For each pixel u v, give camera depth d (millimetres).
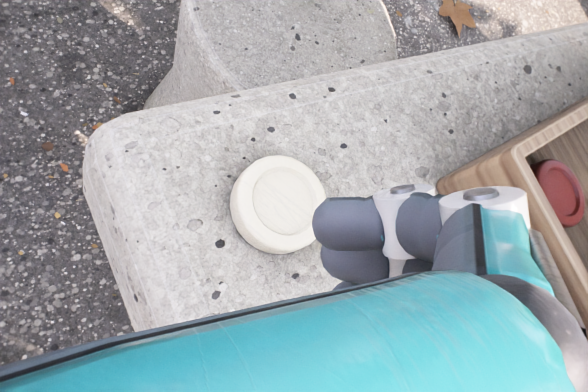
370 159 208
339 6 654
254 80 556
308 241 170
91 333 792
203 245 163
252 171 168
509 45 285
